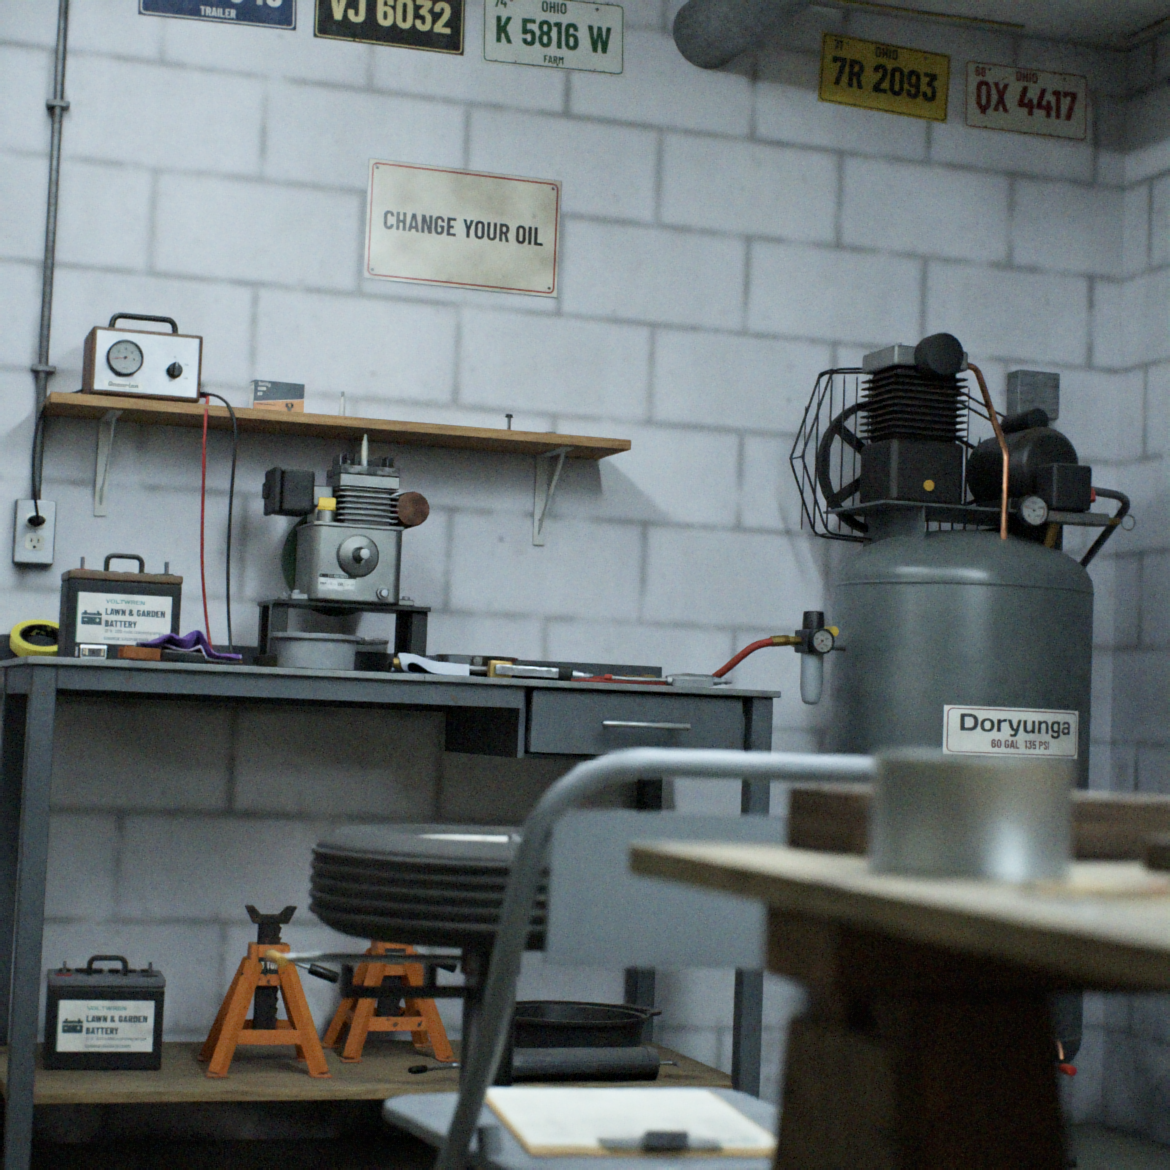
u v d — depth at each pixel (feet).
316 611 13.916
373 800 14.383
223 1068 12.543
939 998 3.567
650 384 15.122
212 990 14.001
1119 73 16.404
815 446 15.488
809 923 3.614
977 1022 3.554
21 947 11.706
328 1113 14.196
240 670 12.105
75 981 12.583
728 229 15.358
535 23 14.977
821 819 4.219
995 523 15.113
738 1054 12.975
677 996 14.977
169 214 14.145
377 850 7.891
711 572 15.199
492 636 14.687
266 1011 12.883
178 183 14.172
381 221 14.572
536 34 14.976
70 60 13.994
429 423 13.934
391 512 13.715
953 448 14.441
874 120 15.751
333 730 14.322
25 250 13.851
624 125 15.151
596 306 15.026
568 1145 6.142
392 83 14.649
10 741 13.455
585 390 14.973
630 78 15.181
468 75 14.816
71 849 13.769
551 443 14.187
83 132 13.998
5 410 13.768
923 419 14.385
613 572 14.975
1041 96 16.181
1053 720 13.949
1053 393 15.890
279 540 14.269
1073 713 14.086
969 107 15.990
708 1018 15.040
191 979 13.963
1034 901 3.182
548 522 14.847
